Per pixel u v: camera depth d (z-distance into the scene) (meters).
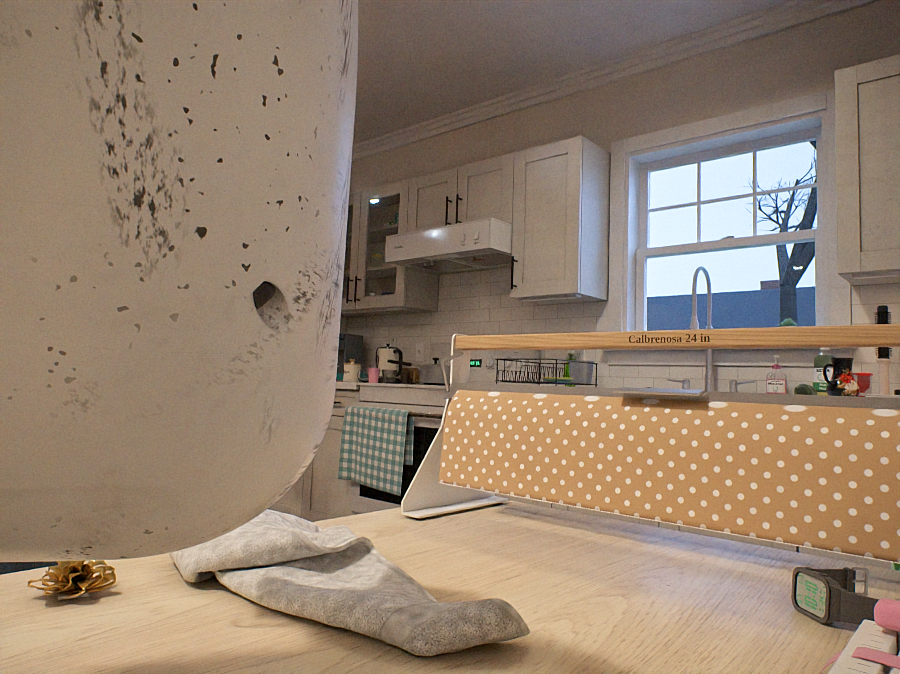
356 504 3.365
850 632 0.509
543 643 0.465
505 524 0.859
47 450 0.135
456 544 0.742
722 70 2.949
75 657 0.414
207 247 0.134
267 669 0.407
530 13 2.881
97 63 0.114
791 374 2.643
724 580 0.639
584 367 3.032
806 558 0.738
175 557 0.591
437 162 4.099
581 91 3.435
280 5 0.131
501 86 3.594
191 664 0.410
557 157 3.144
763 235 2.849
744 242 2.900
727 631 0.502
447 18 2.945
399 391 3.247
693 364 2.902
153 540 0.163
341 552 0.598
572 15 2.884
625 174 3.224
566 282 3.038
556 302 3.359
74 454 0.138
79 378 0.131
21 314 0.124
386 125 4.201
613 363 3.160
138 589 0.548
